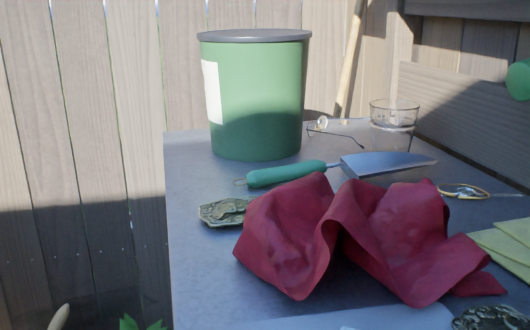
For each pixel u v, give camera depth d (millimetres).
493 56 789
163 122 1376
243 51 731
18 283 1440
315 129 958
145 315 1579
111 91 1314
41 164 1336
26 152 1316
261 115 772
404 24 983
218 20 1316
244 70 742
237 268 488
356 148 868
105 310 1539
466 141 804
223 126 800
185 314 417
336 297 438
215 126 817
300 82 793
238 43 726
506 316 385
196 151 867
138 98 1337
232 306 427
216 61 759
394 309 416
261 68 741
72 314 1517
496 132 728
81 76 1283
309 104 1460
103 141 1355
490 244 507
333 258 504
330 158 817
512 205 621
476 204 626
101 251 1467
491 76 799
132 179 1412
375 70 1232
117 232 1458
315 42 1399
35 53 1237
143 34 1283
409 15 979
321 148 872
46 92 1276
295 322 402
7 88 1250
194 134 976
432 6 868
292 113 798
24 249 1408
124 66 1300
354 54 1356
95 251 1462
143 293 1550
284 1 1339
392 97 1033
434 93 888
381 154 755
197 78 1356
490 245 505
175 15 1286
